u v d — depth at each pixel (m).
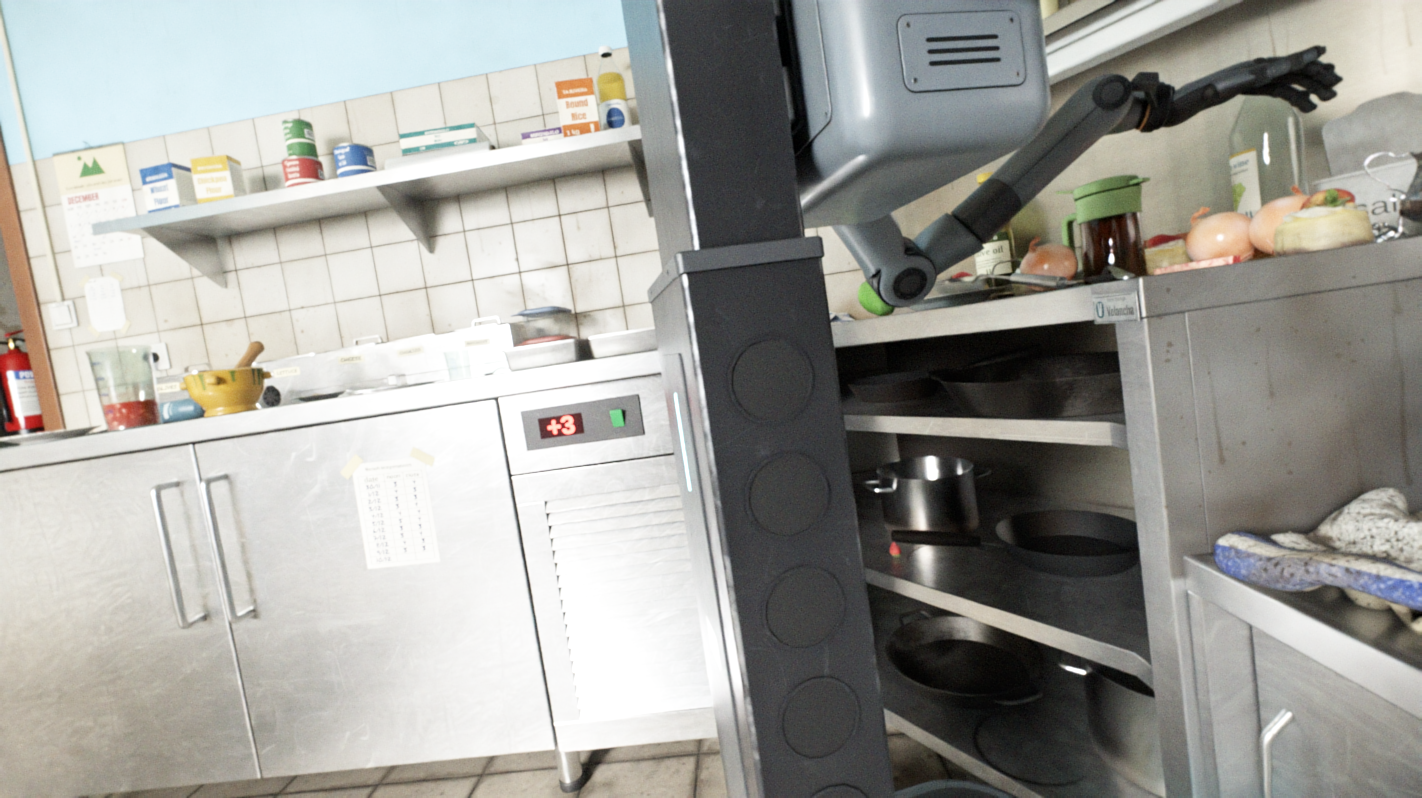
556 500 1.117
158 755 1.201
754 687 0.428
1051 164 0.793
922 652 1.308
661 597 1.108
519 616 1.128
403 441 1.117
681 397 0.482
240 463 1.142
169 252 1.825
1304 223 0.649
